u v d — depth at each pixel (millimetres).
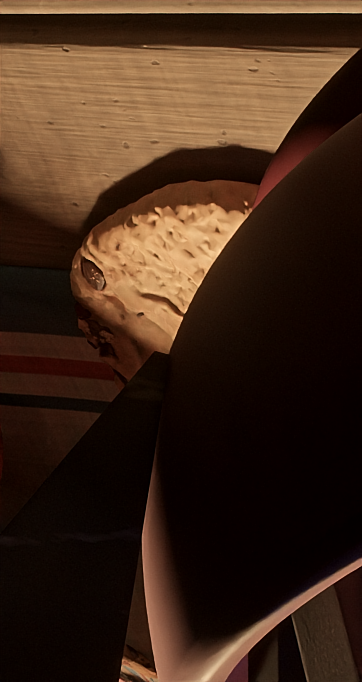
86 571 124
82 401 402
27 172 333
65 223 342
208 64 278
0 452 396
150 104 295
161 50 282
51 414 417
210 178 304
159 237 313
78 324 360
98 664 117
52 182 331
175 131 298
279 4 258
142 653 413
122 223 319
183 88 287
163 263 320
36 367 399
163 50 282
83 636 119
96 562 125
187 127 295
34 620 119
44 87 306
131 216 316
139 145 307
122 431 138
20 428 433
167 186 307
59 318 373
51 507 129
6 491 446
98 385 391
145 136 303
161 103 293
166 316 334
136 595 423
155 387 144
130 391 143
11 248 361
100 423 138
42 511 128
